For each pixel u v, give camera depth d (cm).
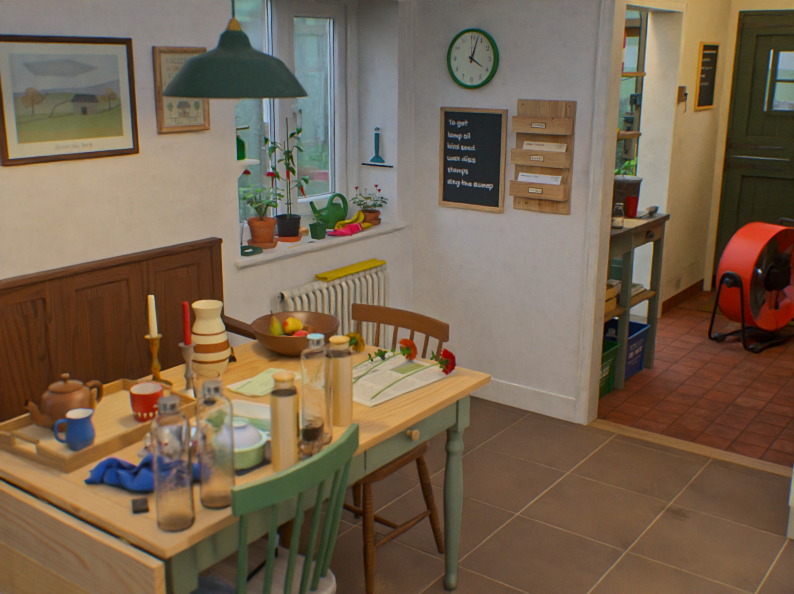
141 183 325.5
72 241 306.0
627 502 357.4
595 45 391.9
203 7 335.6
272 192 398.0
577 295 422.0
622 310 463.3
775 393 476.9
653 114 584.3
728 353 541.1
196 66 220.8
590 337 420.9
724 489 369.0
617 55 392.6
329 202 437.6
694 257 661.7
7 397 290.6
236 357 296.2
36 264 296.4
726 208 667.6
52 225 298.9
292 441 211.7
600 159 400.1
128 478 204.4
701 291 686.6
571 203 414.2
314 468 195.9
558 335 432.5
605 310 455.0
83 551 194.4
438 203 456.6
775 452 404.4
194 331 274.3
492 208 438.1
